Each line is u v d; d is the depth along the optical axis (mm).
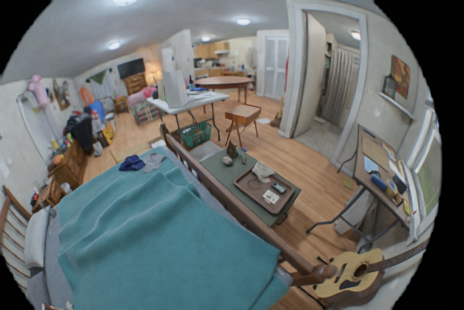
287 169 1540
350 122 1055
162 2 856
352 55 1172
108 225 604
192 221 631
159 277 426
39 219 429
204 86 2535
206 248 527
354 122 1014
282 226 1036
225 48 4521
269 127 2361
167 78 1103
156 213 611
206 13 1514
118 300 304
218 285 401
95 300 259
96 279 353
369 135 751
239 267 451
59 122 1746
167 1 862
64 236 472
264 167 1062
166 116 3203
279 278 383
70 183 1396
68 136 1612
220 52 4652
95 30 828
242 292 368
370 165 480
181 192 696
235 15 1632
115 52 2577
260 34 2702
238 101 3552
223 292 377
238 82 2348
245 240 529
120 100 4519
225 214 658
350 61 1343
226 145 1993
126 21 1059
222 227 595
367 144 632
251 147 1926
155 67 4636
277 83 3359
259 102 3542
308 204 1148
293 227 1008
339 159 1387
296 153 1753
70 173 1360
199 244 542
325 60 1816
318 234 899
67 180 1342
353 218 674
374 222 604
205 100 1398
